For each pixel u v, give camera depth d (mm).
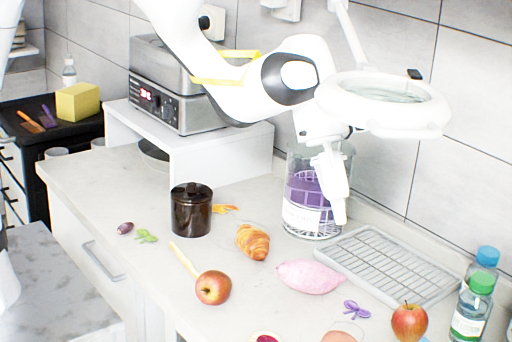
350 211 1294
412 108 638
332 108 665
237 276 1079
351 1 1178
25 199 1768
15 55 2376
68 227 1437
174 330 1170
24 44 2440
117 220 1232
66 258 1177
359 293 1051
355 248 1181
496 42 940
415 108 639
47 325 985
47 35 2657
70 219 1409
